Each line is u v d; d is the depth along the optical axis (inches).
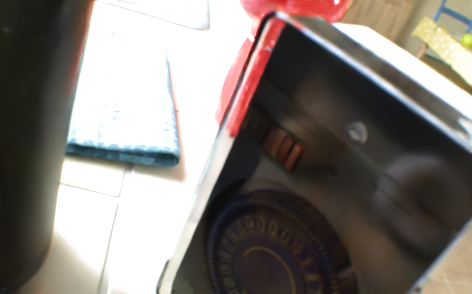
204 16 18.60
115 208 8.11
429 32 104.77
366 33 5.26
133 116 9.86
